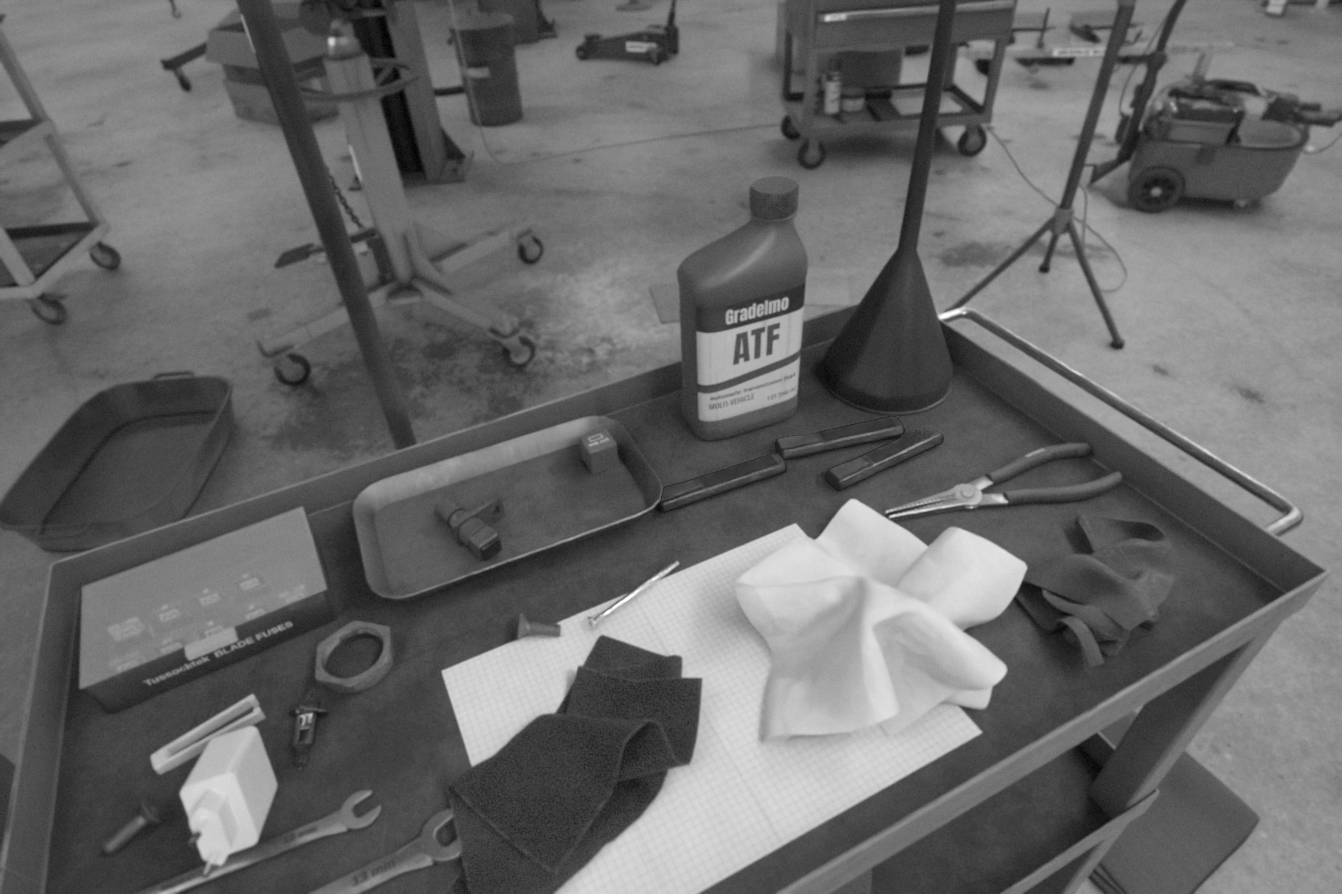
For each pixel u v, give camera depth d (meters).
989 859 0.733
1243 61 4.230
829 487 0.668
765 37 5.159
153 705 0.538
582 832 0.439
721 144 3.664
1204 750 1.319
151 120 4.431
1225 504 0.584
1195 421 1.970
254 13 1.153
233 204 3.404
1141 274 2.543
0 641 1.628
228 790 0.426
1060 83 4.101
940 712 0.503
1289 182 3.023
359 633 0.565
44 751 0.501
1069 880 0.848
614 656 0.547
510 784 0.475
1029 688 0.513
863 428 0.705
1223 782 1.276
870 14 2.921
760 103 4.102
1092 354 2.215
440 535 0.631
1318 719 1.350
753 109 4.033
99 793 0.491
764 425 0.731
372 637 0.570
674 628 0.564
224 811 0.418
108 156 3.986
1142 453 0.634
